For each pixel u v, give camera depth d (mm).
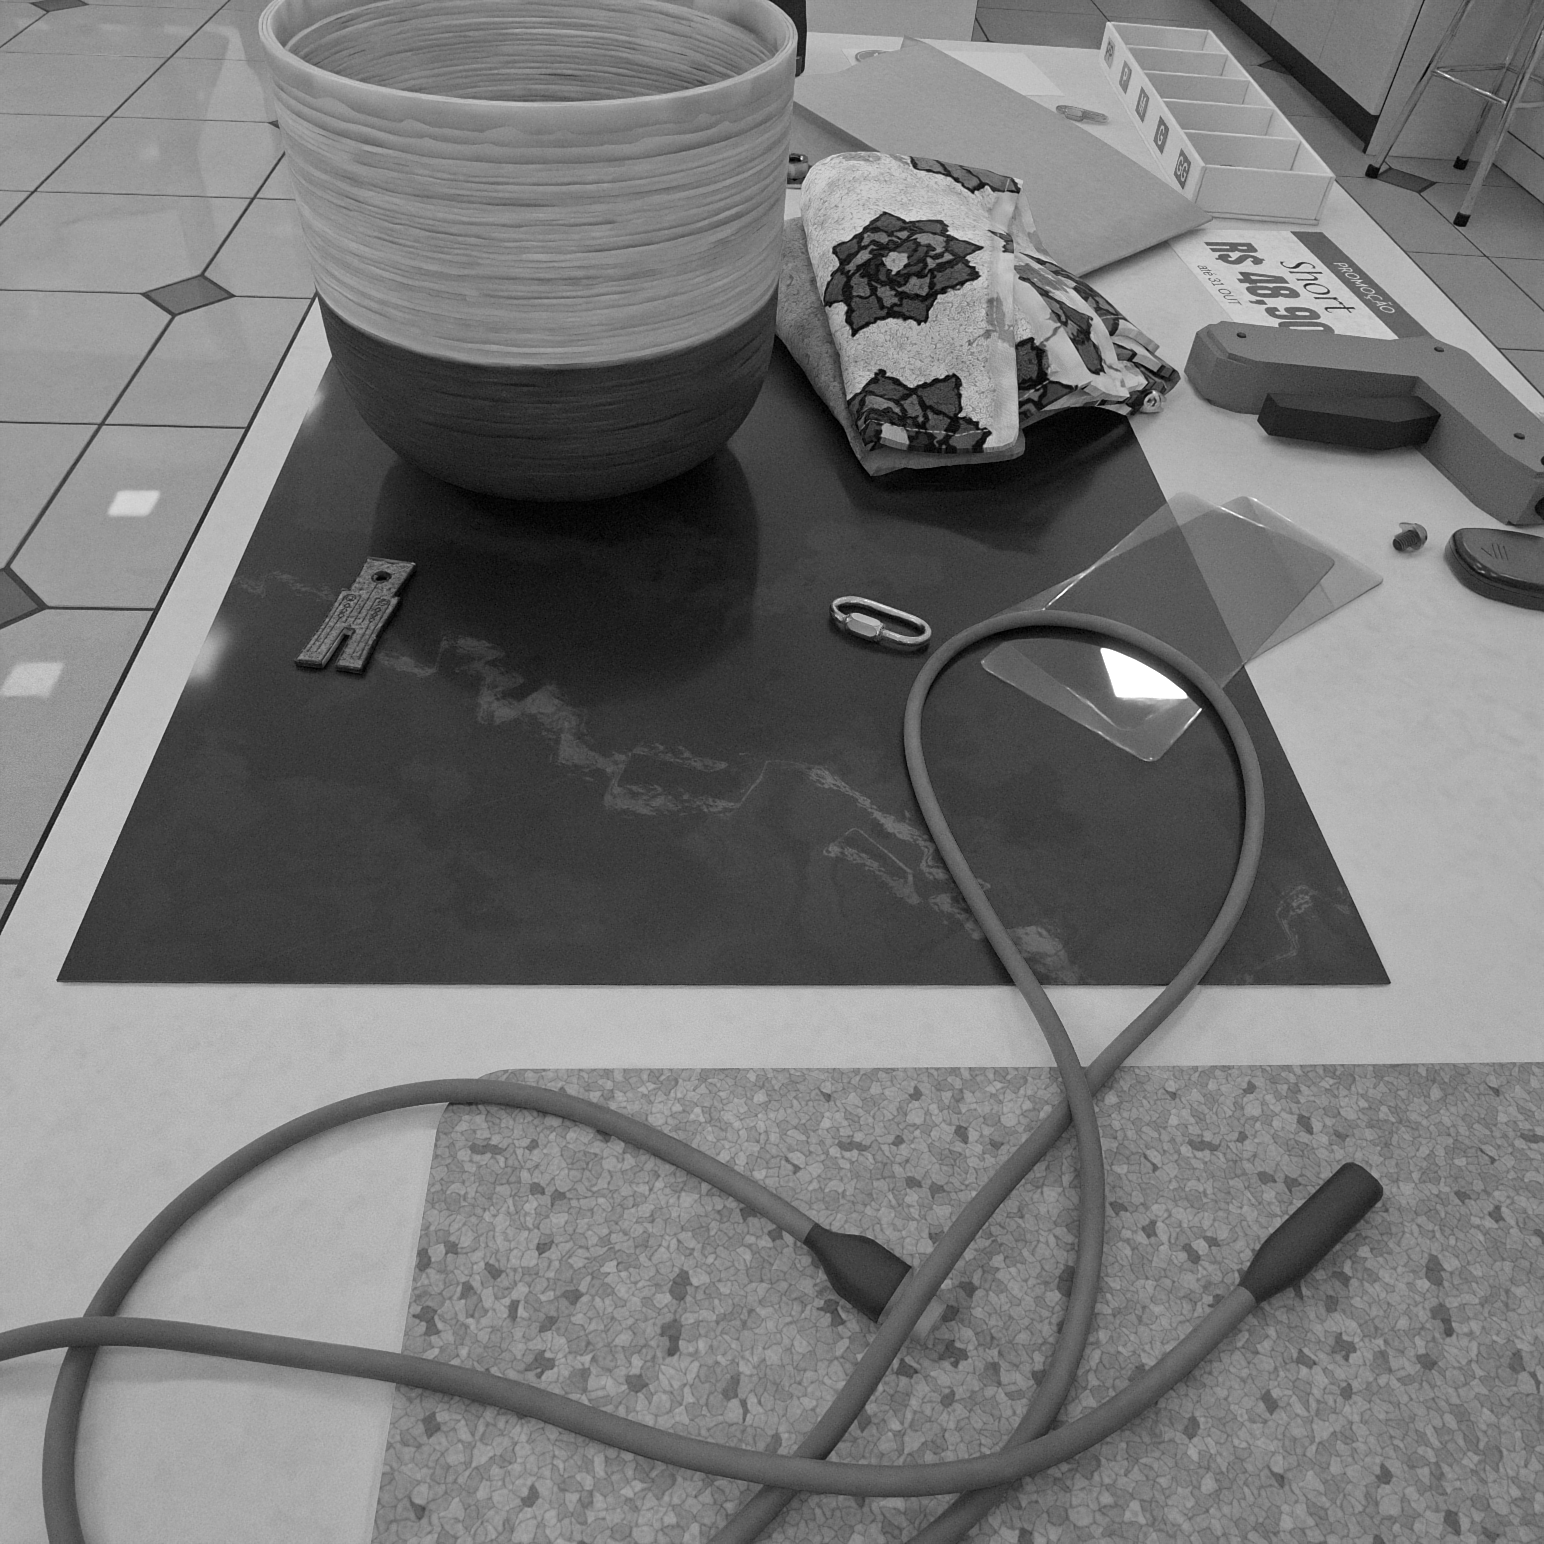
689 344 397
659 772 366
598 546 443
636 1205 270
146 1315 250
